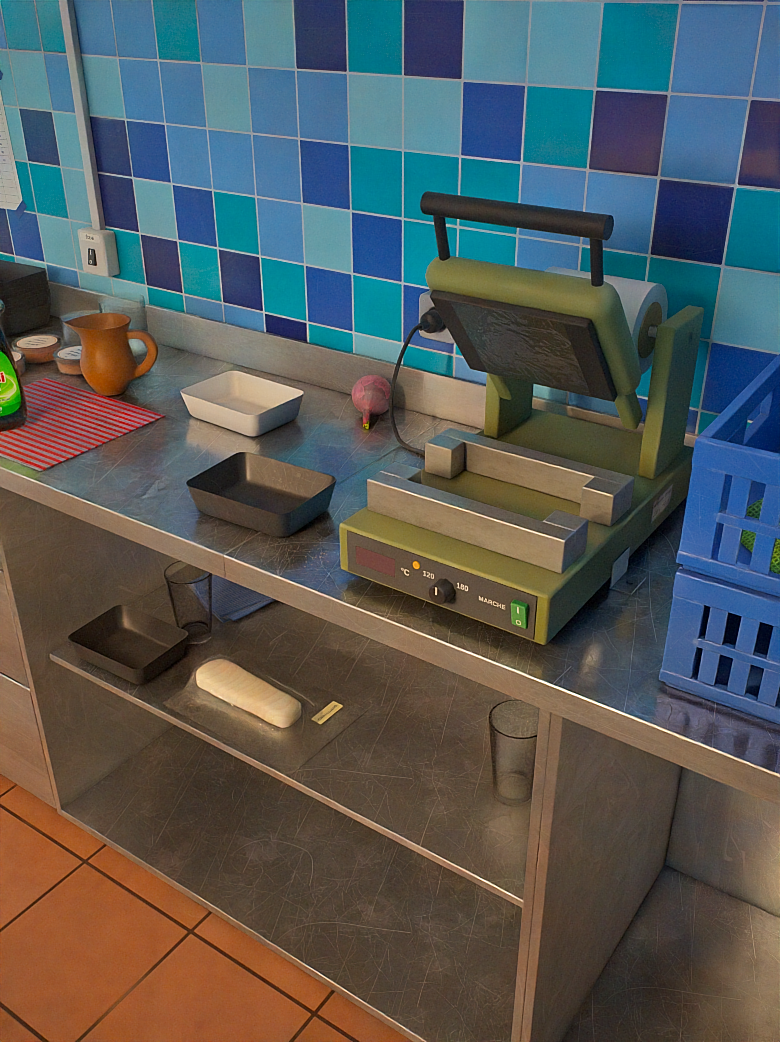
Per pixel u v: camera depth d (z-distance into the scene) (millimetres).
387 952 1733
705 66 1315
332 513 1478
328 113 1677
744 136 1322
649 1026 1612
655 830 1746
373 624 1256
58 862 2063
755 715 1077
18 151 2167
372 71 1598
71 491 1543
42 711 1912
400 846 1939
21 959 1864
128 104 1928
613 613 1249
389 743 1663
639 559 1361
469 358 1328
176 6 1768
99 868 2049
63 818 2169
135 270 2107
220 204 1896
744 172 1340
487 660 1168
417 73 1555
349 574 1331
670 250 1439
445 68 1525
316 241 1800
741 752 1029
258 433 1711
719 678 1122
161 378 1962
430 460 1391
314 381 1923
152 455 1655
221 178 1869
